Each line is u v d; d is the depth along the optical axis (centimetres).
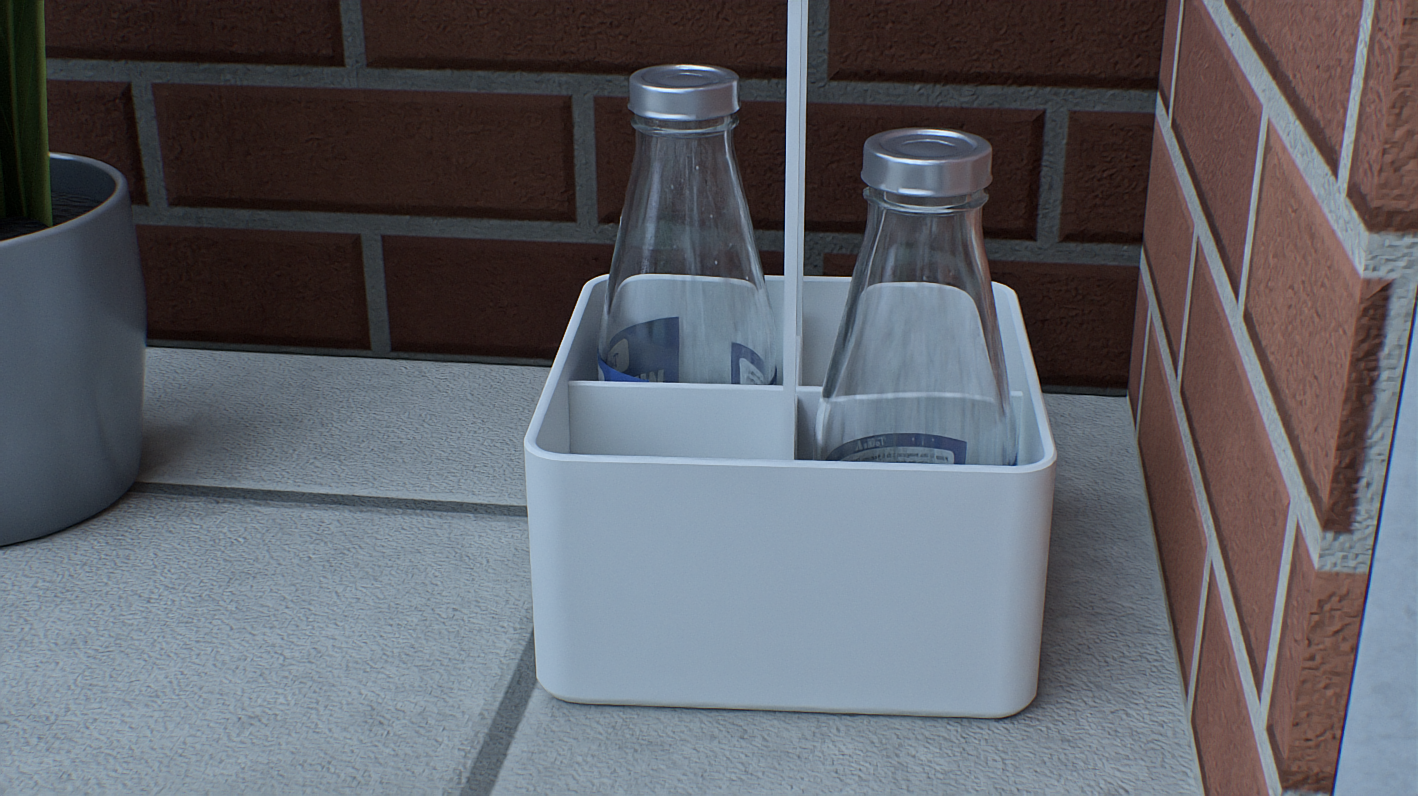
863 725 61.1
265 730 61.0
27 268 68.3
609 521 58.8
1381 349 39.5
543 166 85.7
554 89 84.0
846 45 81.1
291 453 81.2
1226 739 53.1
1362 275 38.9
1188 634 61.8
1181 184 70.1
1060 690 63.0
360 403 86.3
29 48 71.1
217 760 59.4
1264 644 47.9
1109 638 66.1
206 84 86.5
